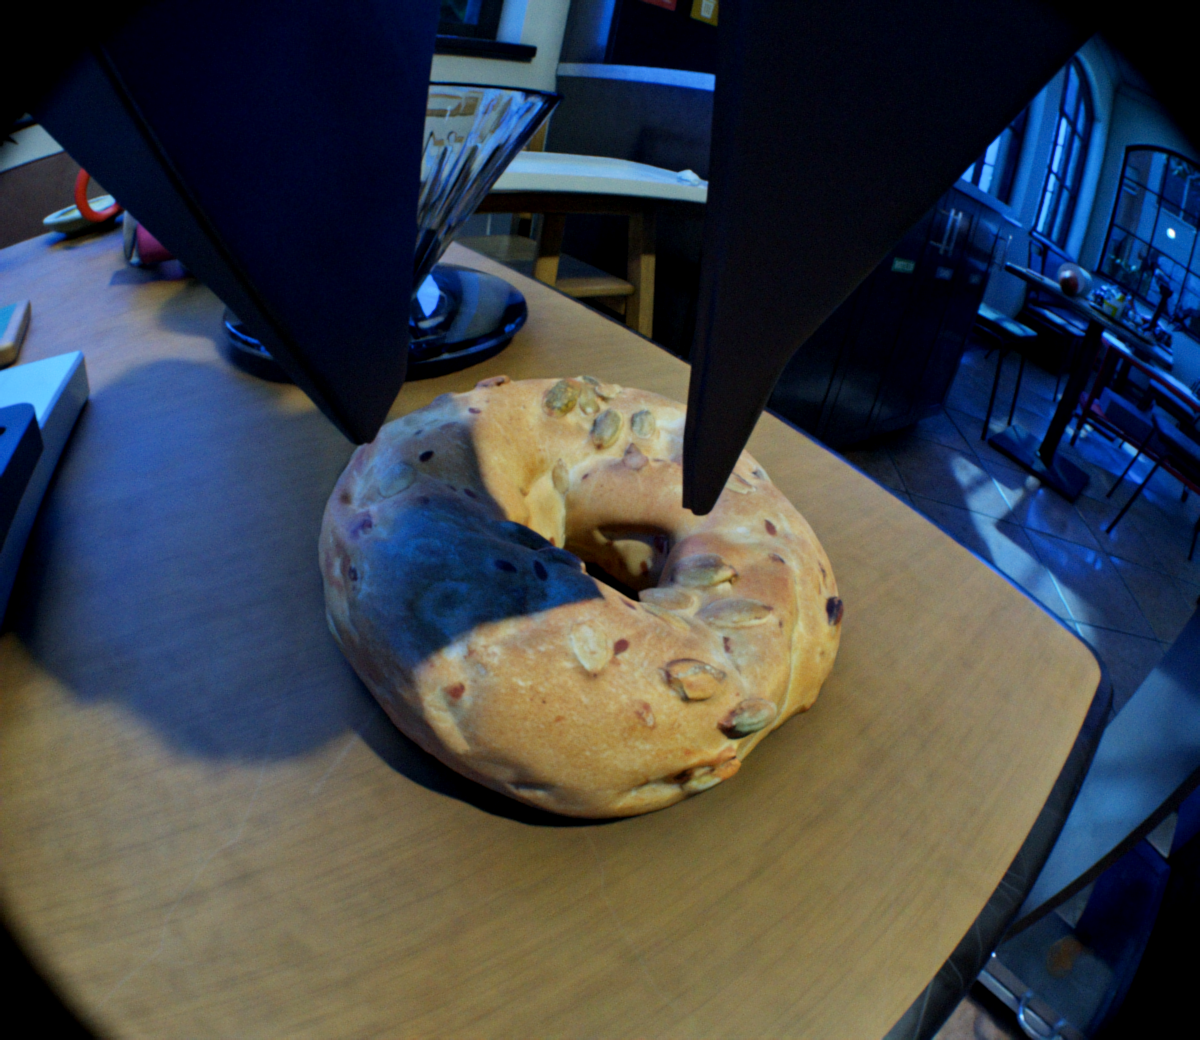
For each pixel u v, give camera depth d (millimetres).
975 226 1563
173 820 73
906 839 91
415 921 72
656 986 69
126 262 285
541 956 71
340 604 88
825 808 95
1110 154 3799
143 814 71
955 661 128
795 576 105
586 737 75
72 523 115
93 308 222
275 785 83
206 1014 51
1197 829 634
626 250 1154
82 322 208
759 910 80
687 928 77
